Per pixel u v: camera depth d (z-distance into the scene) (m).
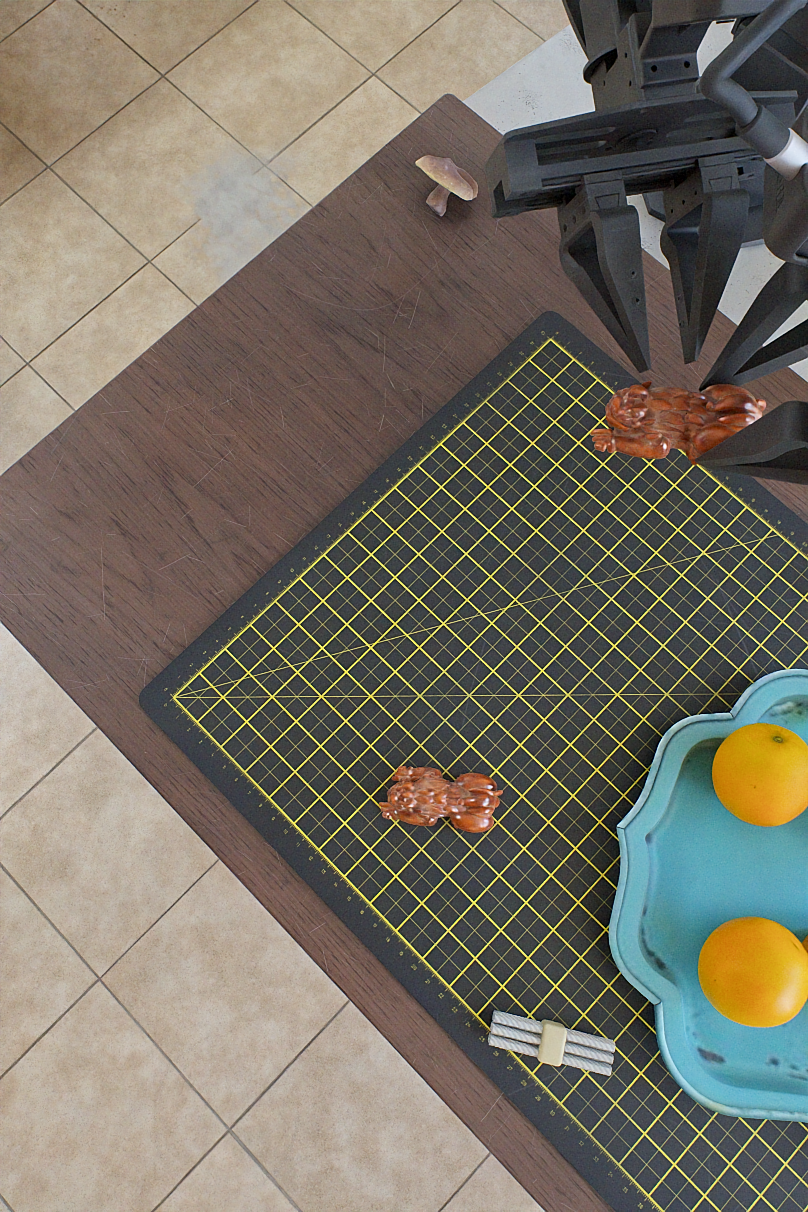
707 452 0.422
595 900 0.580
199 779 0.602
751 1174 0.542
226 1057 1.277
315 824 0.592
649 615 0.625
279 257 0.697
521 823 0.592
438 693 0.613
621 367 0.670
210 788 0.601
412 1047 0.562
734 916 0.576
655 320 0.683
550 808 0.594
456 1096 0.555
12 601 0.633
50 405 1.520
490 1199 1.232
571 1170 0.545
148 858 1.343
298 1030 1.285
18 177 1.628
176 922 1.321
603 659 0.618
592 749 0.603
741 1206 0.538
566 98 0.900
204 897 1.329
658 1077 0.555
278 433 0.662
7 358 1.542
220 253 1.587
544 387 0.667
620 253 0.398
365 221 0.705
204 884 1.334
